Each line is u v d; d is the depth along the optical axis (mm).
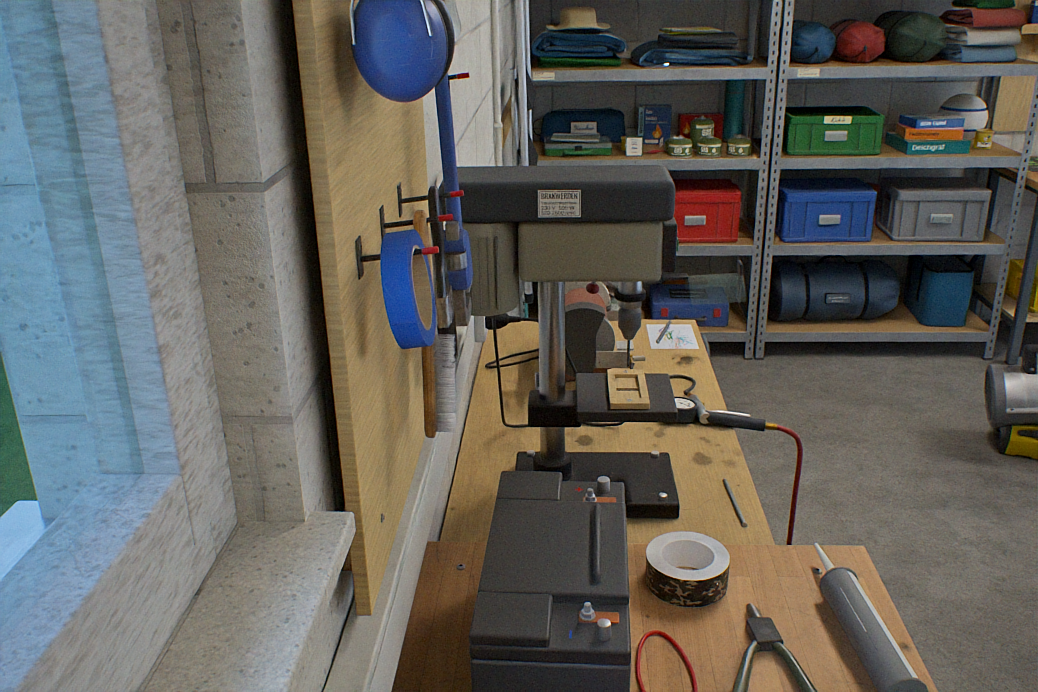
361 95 893
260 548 794
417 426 1228
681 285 4631
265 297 750
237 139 703
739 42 4353
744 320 4489
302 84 744
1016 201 4062
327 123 766
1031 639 2579
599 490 1293
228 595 735
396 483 1076
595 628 1032
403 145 1122
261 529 820
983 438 3649
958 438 3653
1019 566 2886
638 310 1665
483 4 2599
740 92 4293
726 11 4304
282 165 763
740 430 3746
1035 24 4133
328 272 804
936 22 3875
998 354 4408
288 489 818
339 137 807
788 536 2137
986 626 2632
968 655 2524
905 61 3958
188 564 722
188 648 679
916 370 4255
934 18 3883
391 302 838
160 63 672
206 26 673
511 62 3910
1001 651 2536
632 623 1304
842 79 4397
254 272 743
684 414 2059
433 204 1080
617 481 1787
